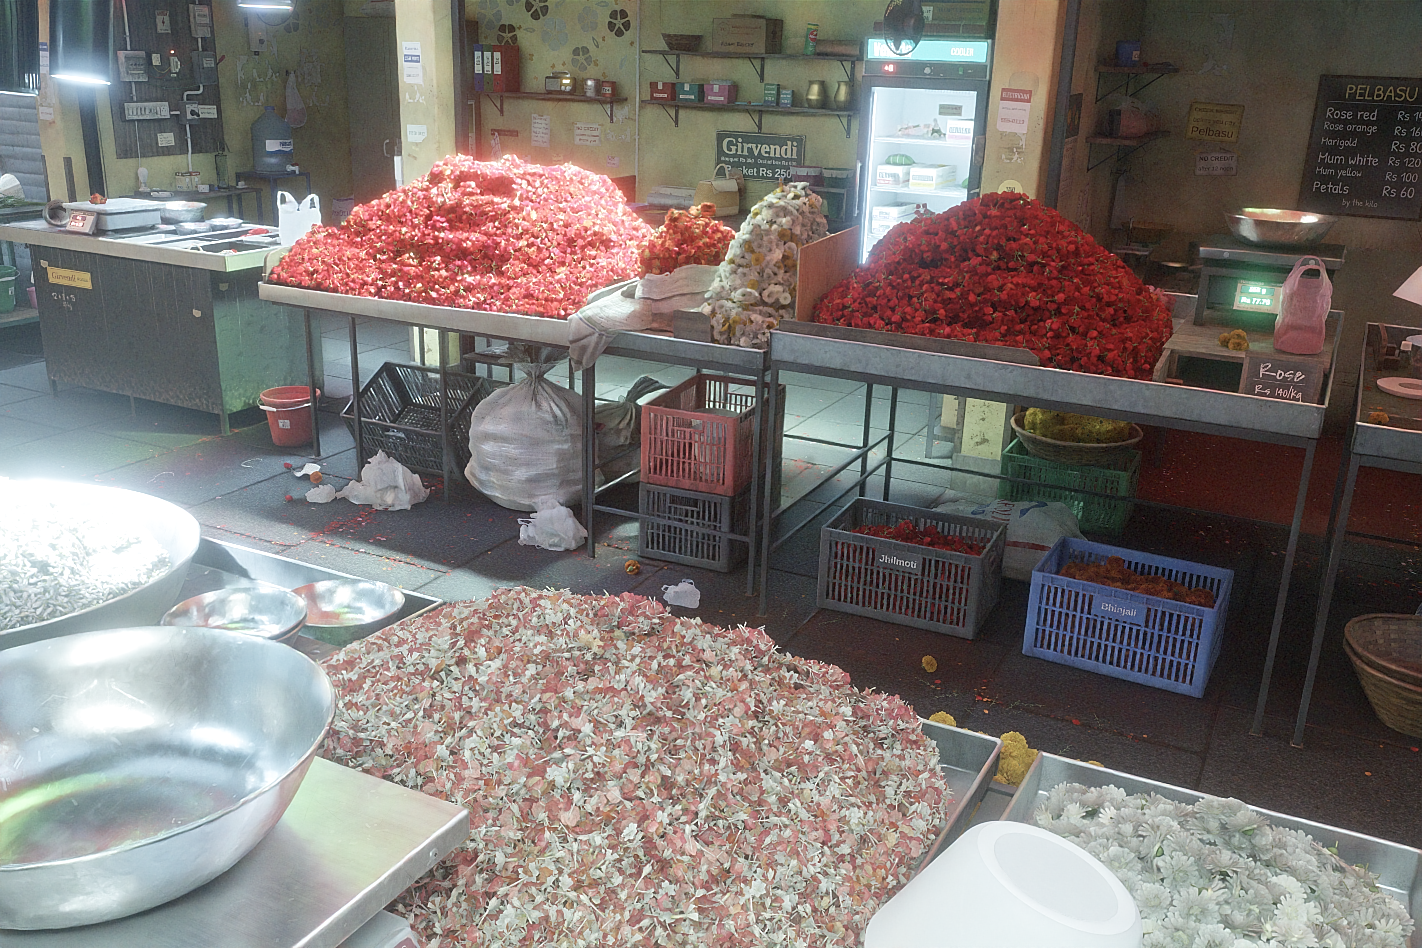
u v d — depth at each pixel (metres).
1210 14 6.188
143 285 5.833
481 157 8.945
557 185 4.998
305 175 8.650
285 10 8.405
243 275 5.790
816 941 1.285
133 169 7.820
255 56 8.507
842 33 7.542
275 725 1.067
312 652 2.018
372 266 5.095
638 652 1.541
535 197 4.975
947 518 4.335
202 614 2.029
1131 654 3.788
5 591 2.018
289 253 5.244
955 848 0.888
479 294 4.860
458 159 5.230
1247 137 6.264
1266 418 3.291
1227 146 6.316
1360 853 1.593
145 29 7.711
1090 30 5.292
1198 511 4.627
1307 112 6.116
